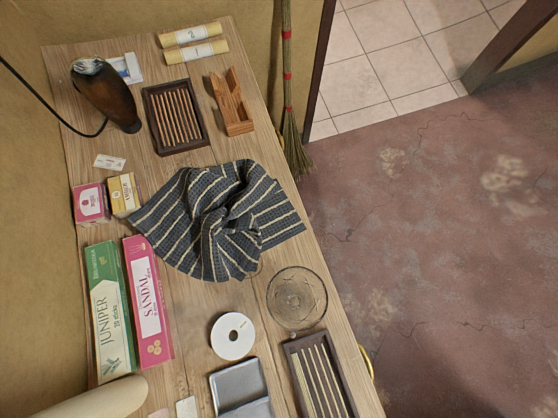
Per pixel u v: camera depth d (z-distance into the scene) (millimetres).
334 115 1774
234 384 562
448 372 1343
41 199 591
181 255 638
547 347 1387
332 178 1641
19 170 566
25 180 570
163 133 734
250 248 613
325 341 582
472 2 2016
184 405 555
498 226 1552
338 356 579
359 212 1577
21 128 615
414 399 1311
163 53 819
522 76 1837
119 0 826
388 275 1471
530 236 1537
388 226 1552
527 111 1764
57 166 679
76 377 552
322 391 556
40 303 514
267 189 664
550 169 1650
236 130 720
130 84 786
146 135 738
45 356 500
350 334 591
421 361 1354
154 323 576
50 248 571
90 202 649
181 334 592
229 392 558
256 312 604
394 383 1327
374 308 1422
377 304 1428
